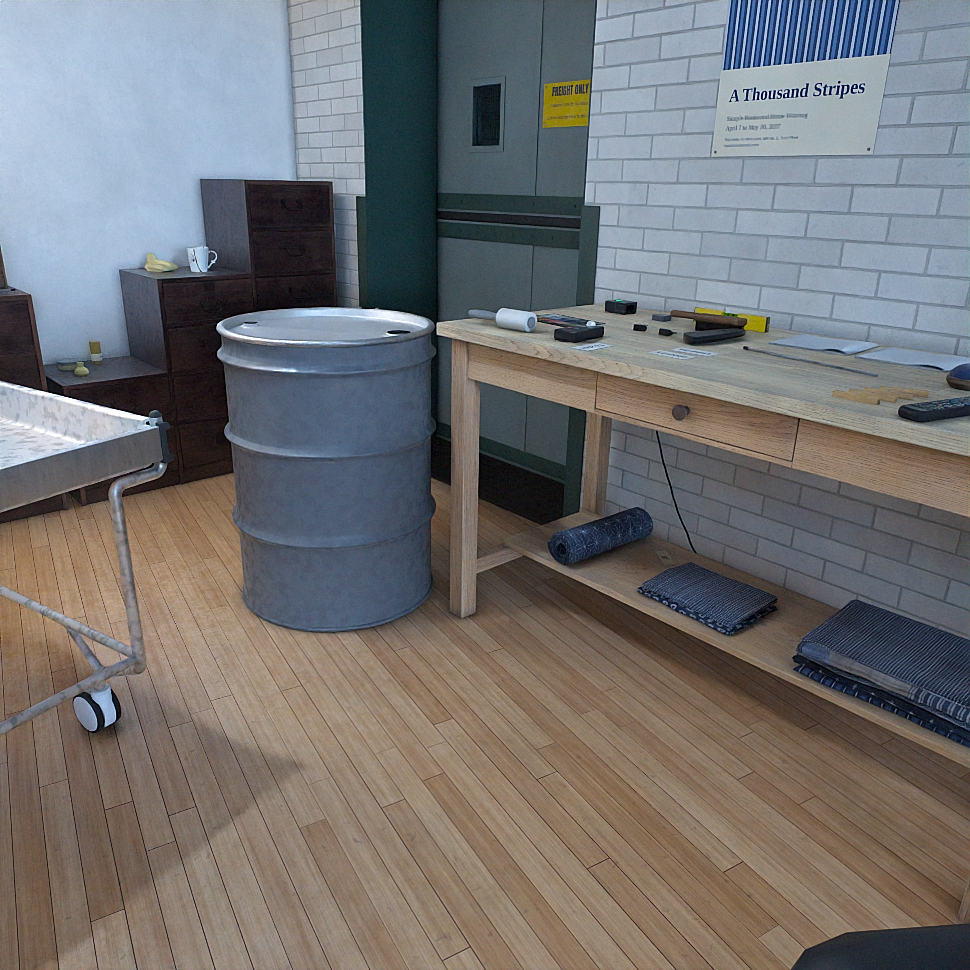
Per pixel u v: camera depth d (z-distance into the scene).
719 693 2.137
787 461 1.551
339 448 2.199
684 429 1.715
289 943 1.409
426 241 3.856
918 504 2.073
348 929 1.438
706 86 2.259
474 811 1.716
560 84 3.145
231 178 3.762
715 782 1.815
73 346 3.511
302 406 2.152
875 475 1.429
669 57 2.324
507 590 2.659
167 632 2.370
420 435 2.359
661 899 1.512
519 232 3.480
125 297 3.530
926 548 2.082
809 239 2.135
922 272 1.947
